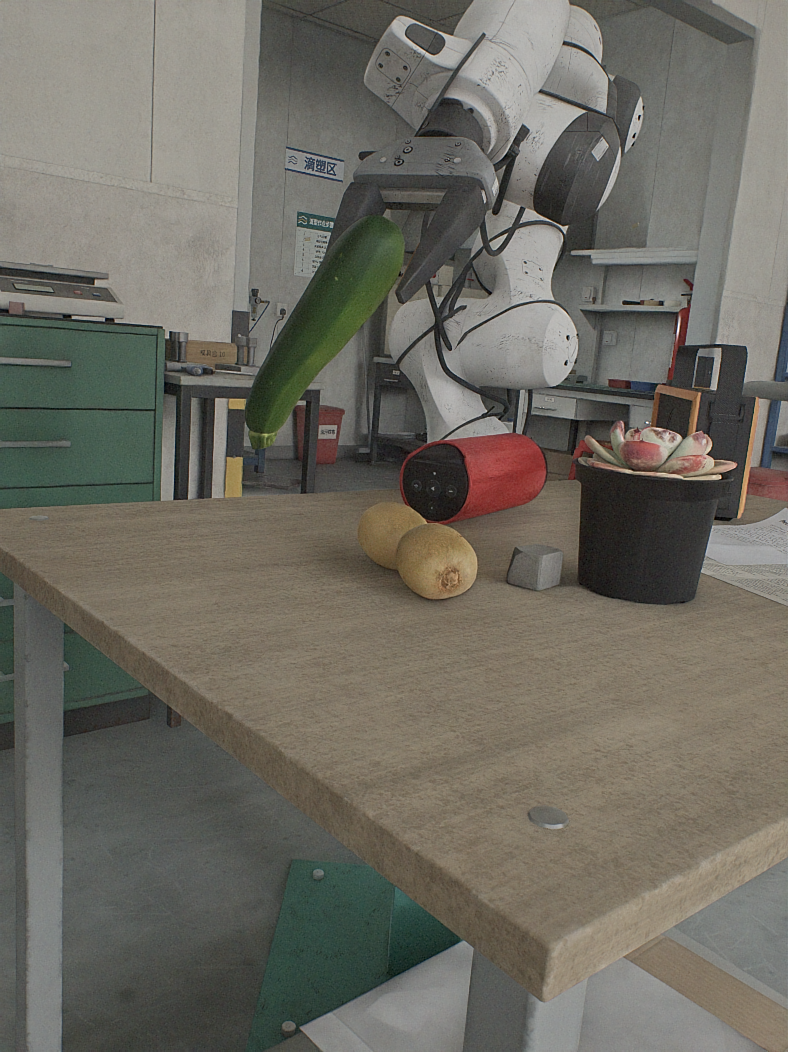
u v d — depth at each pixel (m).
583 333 5.907
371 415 7.138
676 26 5.242
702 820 0.306
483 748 0.348
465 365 1.127
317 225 6.471
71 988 1.234
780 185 4.194
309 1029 0.931
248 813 1.720
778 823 0.310
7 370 1.725
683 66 5.225
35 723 0.696
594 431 5.891
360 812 0.296
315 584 0.561
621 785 0.327
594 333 5.774
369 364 7.023
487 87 0.692
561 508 0.919
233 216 2.493
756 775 0.344
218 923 1.394
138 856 1.553
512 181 0.823
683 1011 0.998
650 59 5.389
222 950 1.334
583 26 0.996
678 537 0.565
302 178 6.321
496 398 1.169
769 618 0.567
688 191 5.253
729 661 0.477
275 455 6.641
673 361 4.339
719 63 5.052
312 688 0.394
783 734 0.385
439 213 0.655
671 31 5.269
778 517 0.908
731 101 3.927
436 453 0.775
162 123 2.317
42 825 0.717
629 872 0.271
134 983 1.253
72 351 1.795
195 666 0.409
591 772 0.335
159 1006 1.214
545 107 0.803
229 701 0.373
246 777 1.859
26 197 2.148
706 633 0.524
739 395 0.892
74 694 1.946
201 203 2.427
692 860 0.281
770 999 1.037
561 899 0.255
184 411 1.919
